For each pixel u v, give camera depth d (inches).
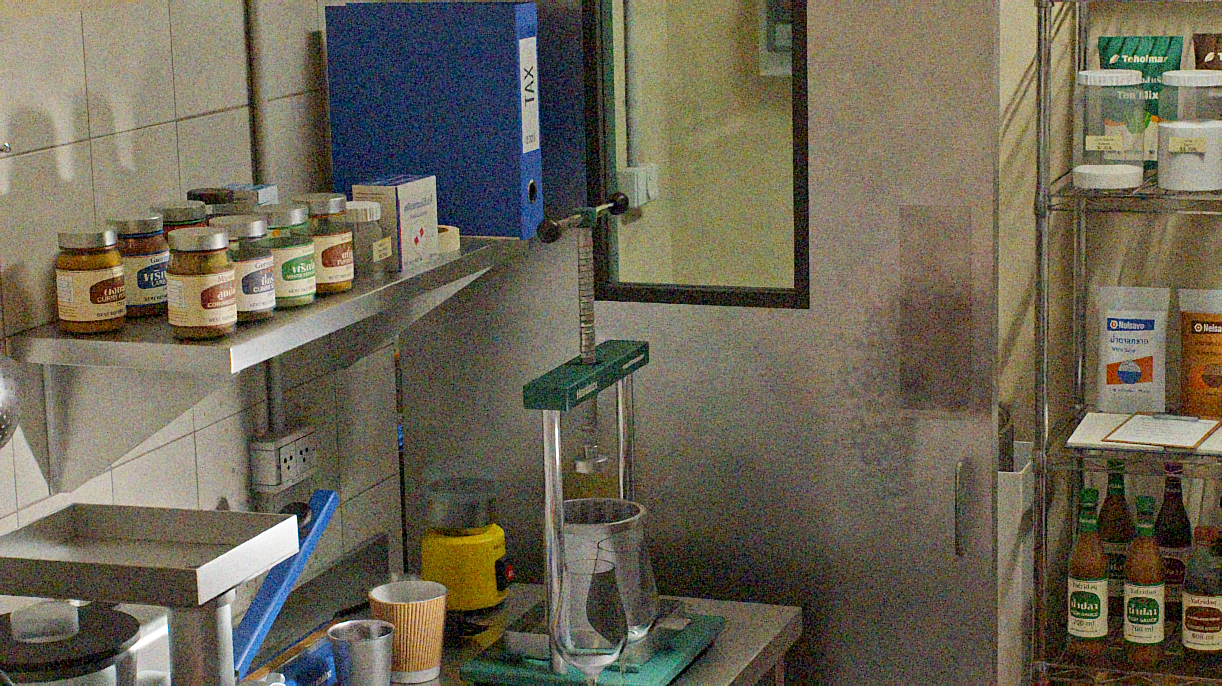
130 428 112.46
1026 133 183.21
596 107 140.81
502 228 134.20
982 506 137.31
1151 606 171.11
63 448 113.91
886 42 134.40
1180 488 180.03
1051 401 186.26
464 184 134.51
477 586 136.18
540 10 141.04
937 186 134.88
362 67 135.35
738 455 141.81
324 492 126.01
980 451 136.77
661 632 126.02
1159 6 178.23
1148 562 170.68
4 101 109.48
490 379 146.41
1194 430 172.26
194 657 95.29
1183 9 177.69
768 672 135.64
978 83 133.07
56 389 113.46
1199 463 166.57
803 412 139.95
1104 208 182.23
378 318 138.99
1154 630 171.49
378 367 145.99
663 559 144.64
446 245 130.71
